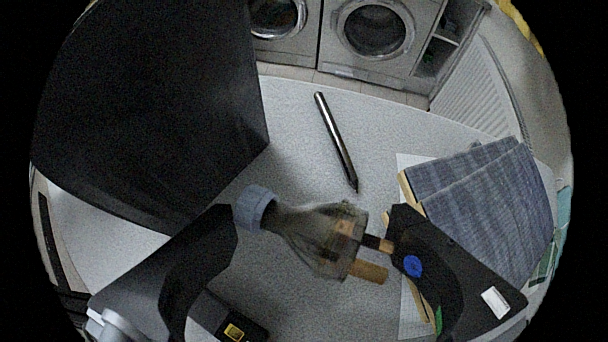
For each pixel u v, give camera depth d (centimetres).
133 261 20.3
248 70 15.3
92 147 8.5
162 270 7.3
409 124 27.9
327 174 24.9
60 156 6.7
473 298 5.6
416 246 9.0
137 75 8.7
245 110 18.3
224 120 16.9
